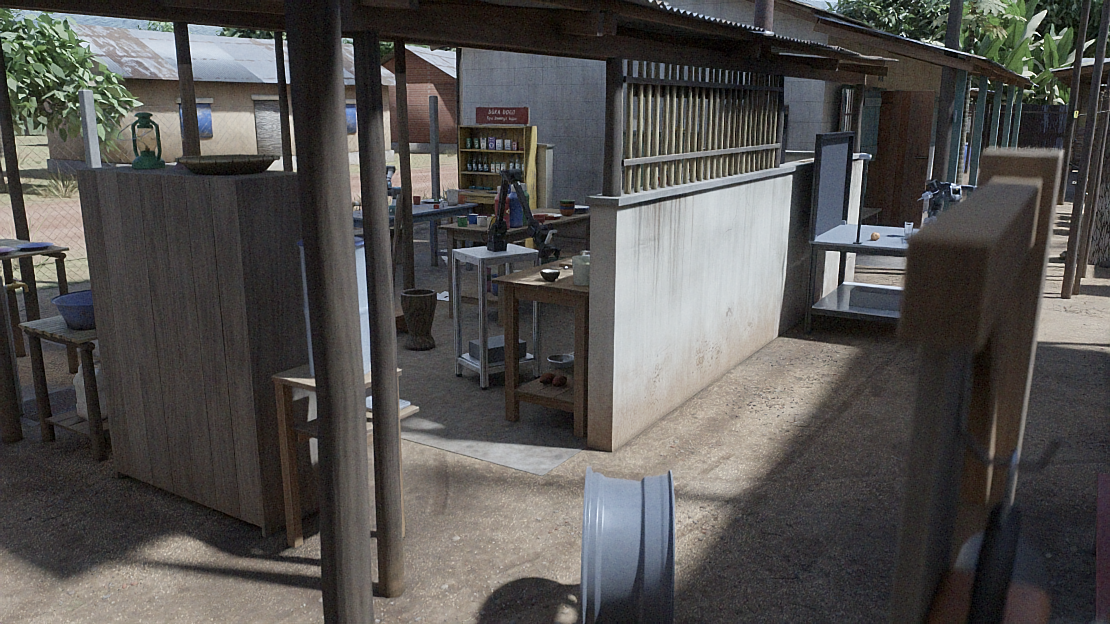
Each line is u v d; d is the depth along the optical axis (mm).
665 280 4794
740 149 5586
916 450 633
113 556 3435
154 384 3810
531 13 3652
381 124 2788
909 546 650
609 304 4323
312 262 1553
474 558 3437
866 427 4854
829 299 7022
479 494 4007
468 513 3819
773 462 4374
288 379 3307
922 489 637
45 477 4167
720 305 5594
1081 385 5592
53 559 3408
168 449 3862
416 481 4145
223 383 3532
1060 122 25148
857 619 3025
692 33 6304
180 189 3426
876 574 3318
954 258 519
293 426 3418
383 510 3069
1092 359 6177
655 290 4697
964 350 701
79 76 18698
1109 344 6573
